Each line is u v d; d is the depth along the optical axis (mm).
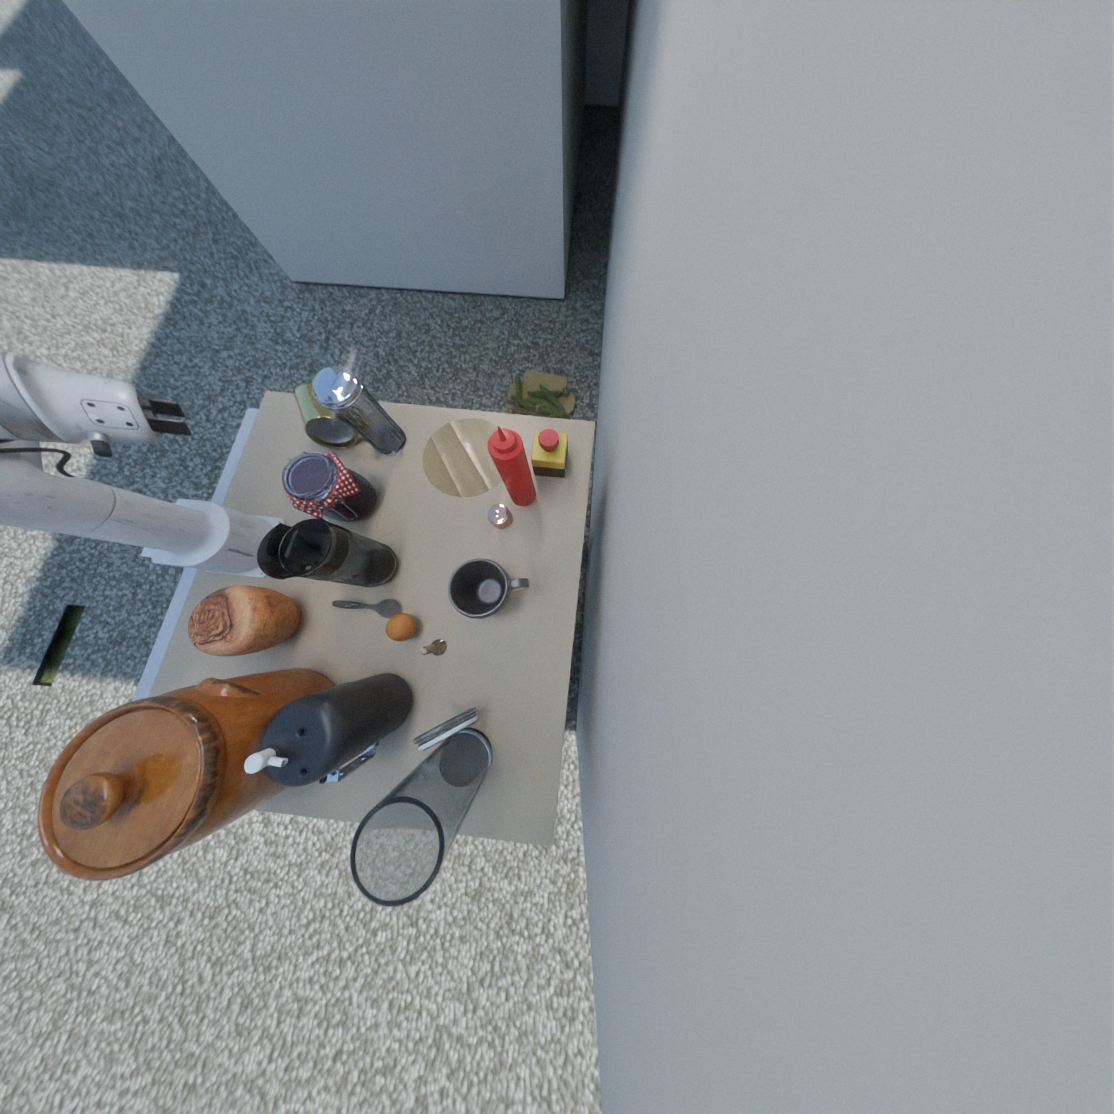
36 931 1014
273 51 941
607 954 294
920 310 59
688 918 135
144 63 981
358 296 1617
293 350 1538
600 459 969
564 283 1562
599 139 1902
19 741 1139
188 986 984
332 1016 969
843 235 79
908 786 55
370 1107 922
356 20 880
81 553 1300
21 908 1027
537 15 852
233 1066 942
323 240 1428
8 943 1006
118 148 1865
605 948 306
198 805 272
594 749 526
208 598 396
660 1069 152
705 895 122
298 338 1555
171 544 392
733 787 109
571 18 1065
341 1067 942
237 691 331
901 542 59
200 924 1020
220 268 1656
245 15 886
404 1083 935
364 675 461
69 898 1034
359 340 1553
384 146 1119
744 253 132
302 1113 919
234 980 988
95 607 1250
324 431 533
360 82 985
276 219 1362
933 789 51
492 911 1031
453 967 997
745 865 99
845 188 80
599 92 1908
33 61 2053
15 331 1557
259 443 547
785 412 97
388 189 1234
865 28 78
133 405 268
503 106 1009
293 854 1064
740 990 96
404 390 1488
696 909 128
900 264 64
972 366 51
